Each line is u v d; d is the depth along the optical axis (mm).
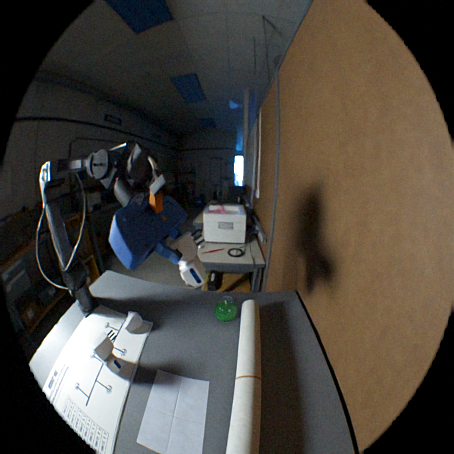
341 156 251
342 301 234
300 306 400
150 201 225
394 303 92
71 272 218
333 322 248
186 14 571
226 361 255
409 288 67
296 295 449
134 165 203
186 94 2535
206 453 63
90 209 1313
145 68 1339
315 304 347
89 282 1238
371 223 172
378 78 70
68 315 200
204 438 92
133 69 1235
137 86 1745
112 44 521
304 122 414
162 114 3409
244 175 2942
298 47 297
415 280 58
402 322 63
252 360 217
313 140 374
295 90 433
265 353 270
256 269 1021
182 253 252
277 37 914
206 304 420
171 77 1796
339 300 245
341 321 220
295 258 531
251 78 1995
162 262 2177
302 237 480
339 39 104
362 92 127
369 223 178
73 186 1207
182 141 5764
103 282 409
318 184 371
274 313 386
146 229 200
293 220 568
